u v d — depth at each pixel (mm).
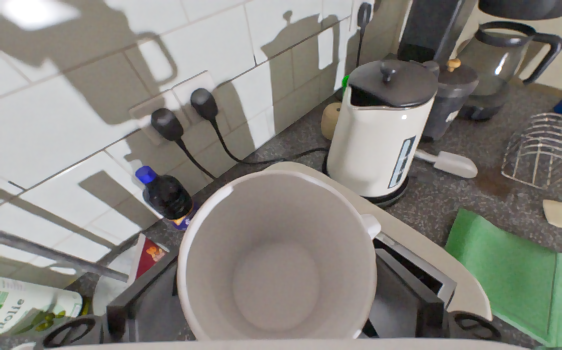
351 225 105
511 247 347
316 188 114
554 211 382
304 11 432
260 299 159
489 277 324
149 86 315
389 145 314
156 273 76
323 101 651
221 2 321
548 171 423
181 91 341
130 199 389
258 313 154
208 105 364
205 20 319
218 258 123
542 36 430
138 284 69
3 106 230
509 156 465
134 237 440
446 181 444
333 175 424
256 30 383
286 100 537
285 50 453
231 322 101
